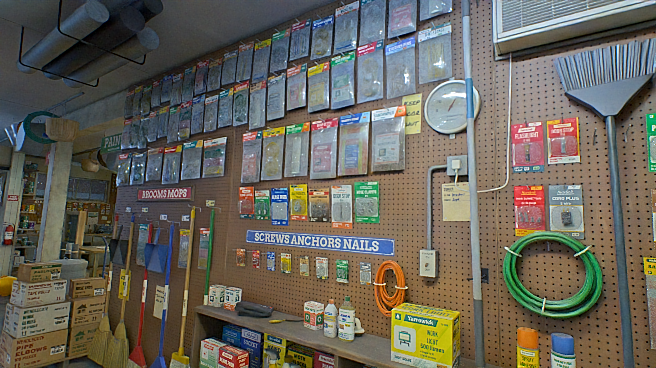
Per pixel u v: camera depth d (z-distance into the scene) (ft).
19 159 19.805
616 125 3.989
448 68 5.239
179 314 8.490
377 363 4.396
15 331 9.333
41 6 7.329
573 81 4.145
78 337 10.394
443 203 5.037
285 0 6.835
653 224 3.682
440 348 4.143
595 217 4.002
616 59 3.983
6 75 11.151
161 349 8.378
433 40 5.435
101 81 11.369
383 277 5.320
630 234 3.807
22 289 9.633
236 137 8.007
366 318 5.544
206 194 8.423
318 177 6.350
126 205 10.775
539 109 4.465
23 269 9.900
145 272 9.190
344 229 5.986
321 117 6.585
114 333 10.266
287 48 7.359
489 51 4.916
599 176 4.025
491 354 4.456
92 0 6.206
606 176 3.988
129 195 10.737
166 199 9.324
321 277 6.058
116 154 18.036
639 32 3.967
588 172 4.090
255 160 7.356
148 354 9.078
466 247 4.787
